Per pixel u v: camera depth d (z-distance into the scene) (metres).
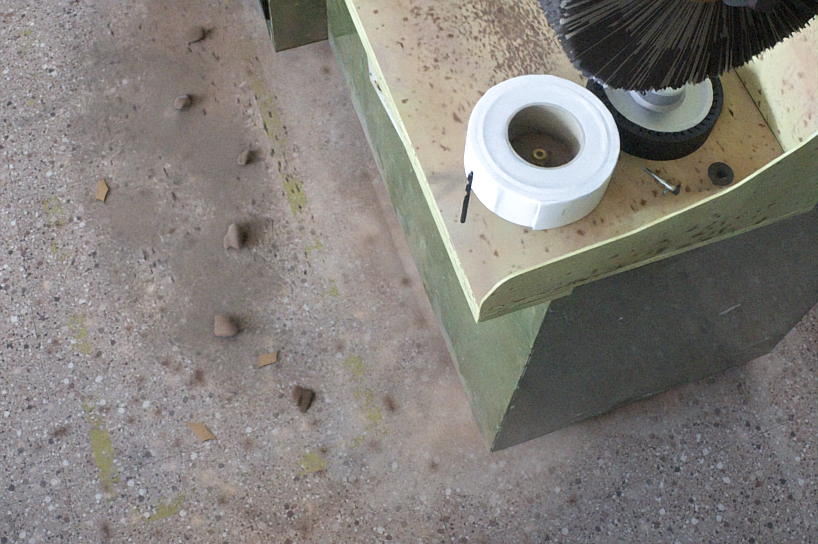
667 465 1.640
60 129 1.908
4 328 1.709
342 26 1.757
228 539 1.559
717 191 1.009
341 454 1.631
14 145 1.888
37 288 1.748
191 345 1.707
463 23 1.098
